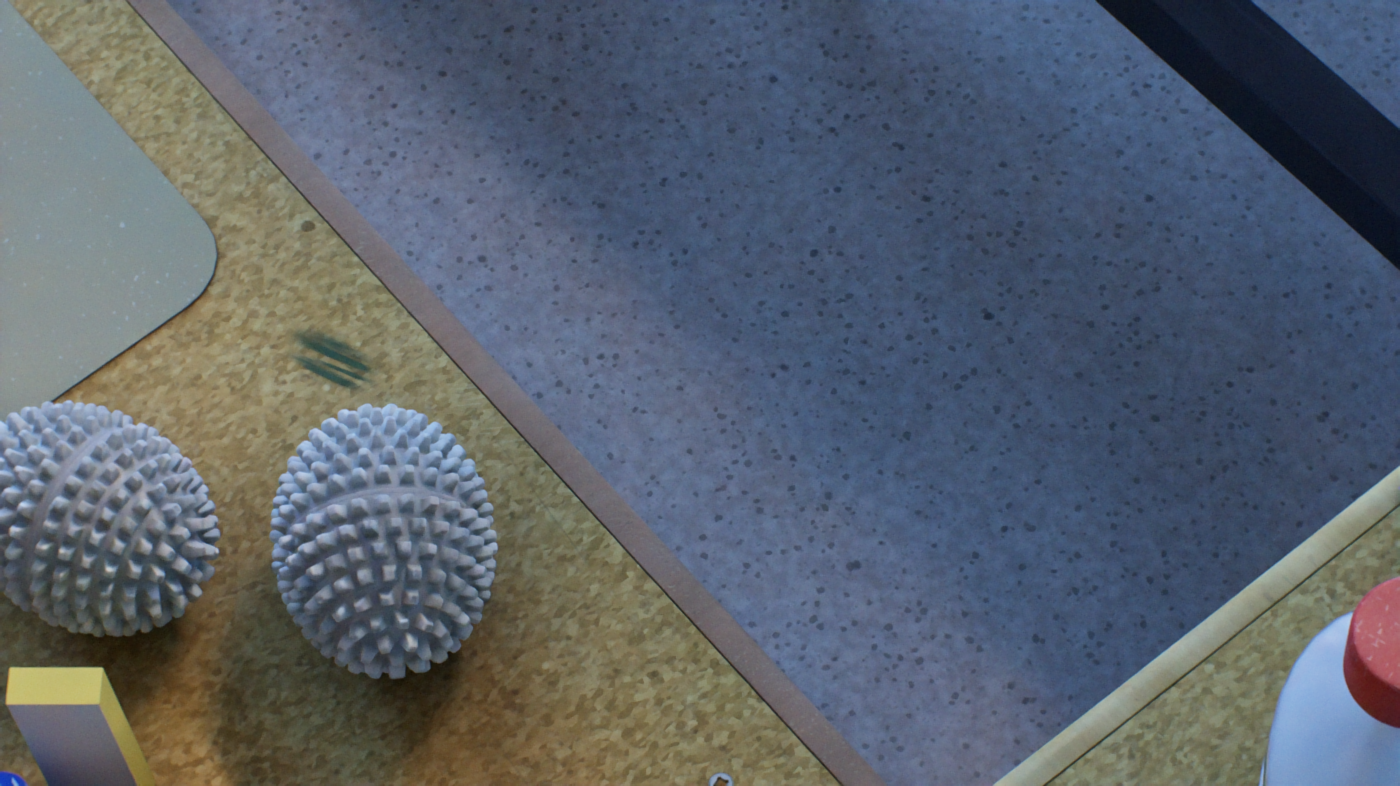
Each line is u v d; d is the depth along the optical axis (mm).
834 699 1842
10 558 982
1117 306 1952
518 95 2049
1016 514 1890
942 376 1936
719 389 1941
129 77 1123
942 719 1832
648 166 2018
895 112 2027
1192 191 1988
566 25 2072
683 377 1946
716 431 1927
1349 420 1907
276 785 994
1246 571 1864
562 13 2077
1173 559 1871
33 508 980
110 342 1072
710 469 1915
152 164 1104
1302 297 1948
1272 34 1769
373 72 2064
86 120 1115
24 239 1093
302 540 977
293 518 983
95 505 979
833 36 2057
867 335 1952
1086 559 1874
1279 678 992
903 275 1971
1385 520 1016
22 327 1076
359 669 984
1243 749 982
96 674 936
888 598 1870
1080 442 1910
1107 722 989
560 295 1978
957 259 1974
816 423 1926
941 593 1869
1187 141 2005
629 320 1966
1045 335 1945
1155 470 1899
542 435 1047
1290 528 1876
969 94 2030
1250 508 1883
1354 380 1919
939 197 1995
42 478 983
